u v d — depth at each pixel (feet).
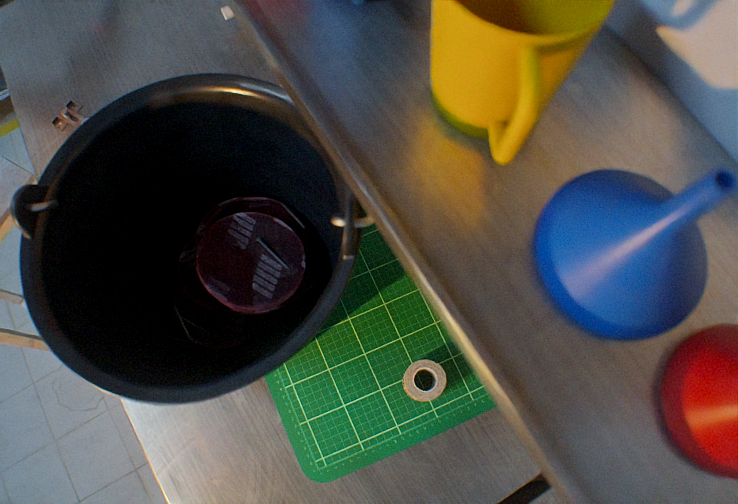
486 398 1.982
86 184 1.494
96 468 4.431
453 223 0.987
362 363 2.035
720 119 1.034
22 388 4.682
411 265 0.942
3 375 4.725
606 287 0.845
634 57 1.130
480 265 0.958
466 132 1.044
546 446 0.808
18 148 5.656
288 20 1.170
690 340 0.869
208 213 1.951
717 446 0.772
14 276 5.094
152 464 1.903
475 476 1.889
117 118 1.465
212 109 1.579
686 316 0.883
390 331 2.079
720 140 1.064
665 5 1.002
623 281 0.827
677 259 0.792
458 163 1.032
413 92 1.092
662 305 0.839
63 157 1.397
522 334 0.913
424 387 2.001
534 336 0.911
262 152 1.764
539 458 0.843
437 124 1.064
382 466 1.907
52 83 2.557
